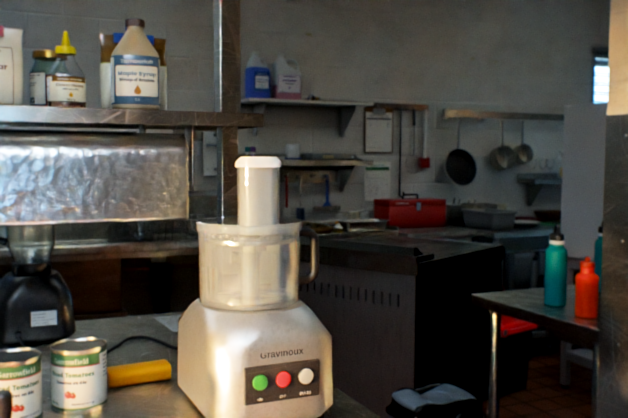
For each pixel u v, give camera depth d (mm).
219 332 1217
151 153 1465
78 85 1418
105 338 1857
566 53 5683
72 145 1404
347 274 3340
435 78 5184
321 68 4801
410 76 5095
